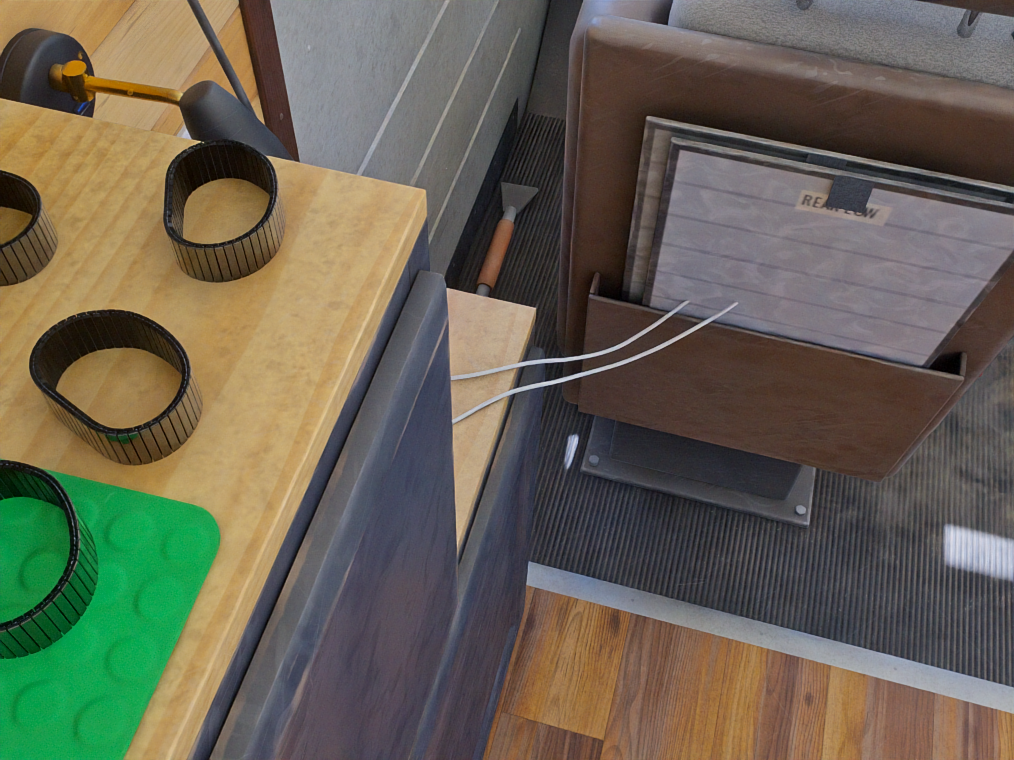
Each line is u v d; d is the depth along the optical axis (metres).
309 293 0.463
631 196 0.976
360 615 0.484
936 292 0.924
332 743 0.488
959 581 1.667
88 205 0.491
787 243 0.916
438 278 0.519
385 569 0.514
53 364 0.426
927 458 1.799
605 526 1.709
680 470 1.733
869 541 1.704
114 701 0.354
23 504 0.396
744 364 1.123
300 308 0.458
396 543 0.525
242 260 0.459
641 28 0.813
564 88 2.276
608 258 1.075
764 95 0.821
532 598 1.634
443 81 1.576
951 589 1.659
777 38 0.810
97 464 0.411
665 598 1.638
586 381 1.257
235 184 0.501
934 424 1.197
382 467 0.467
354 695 0.511
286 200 0.496
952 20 0.797
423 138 1.540
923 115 0.795
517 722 1.522
